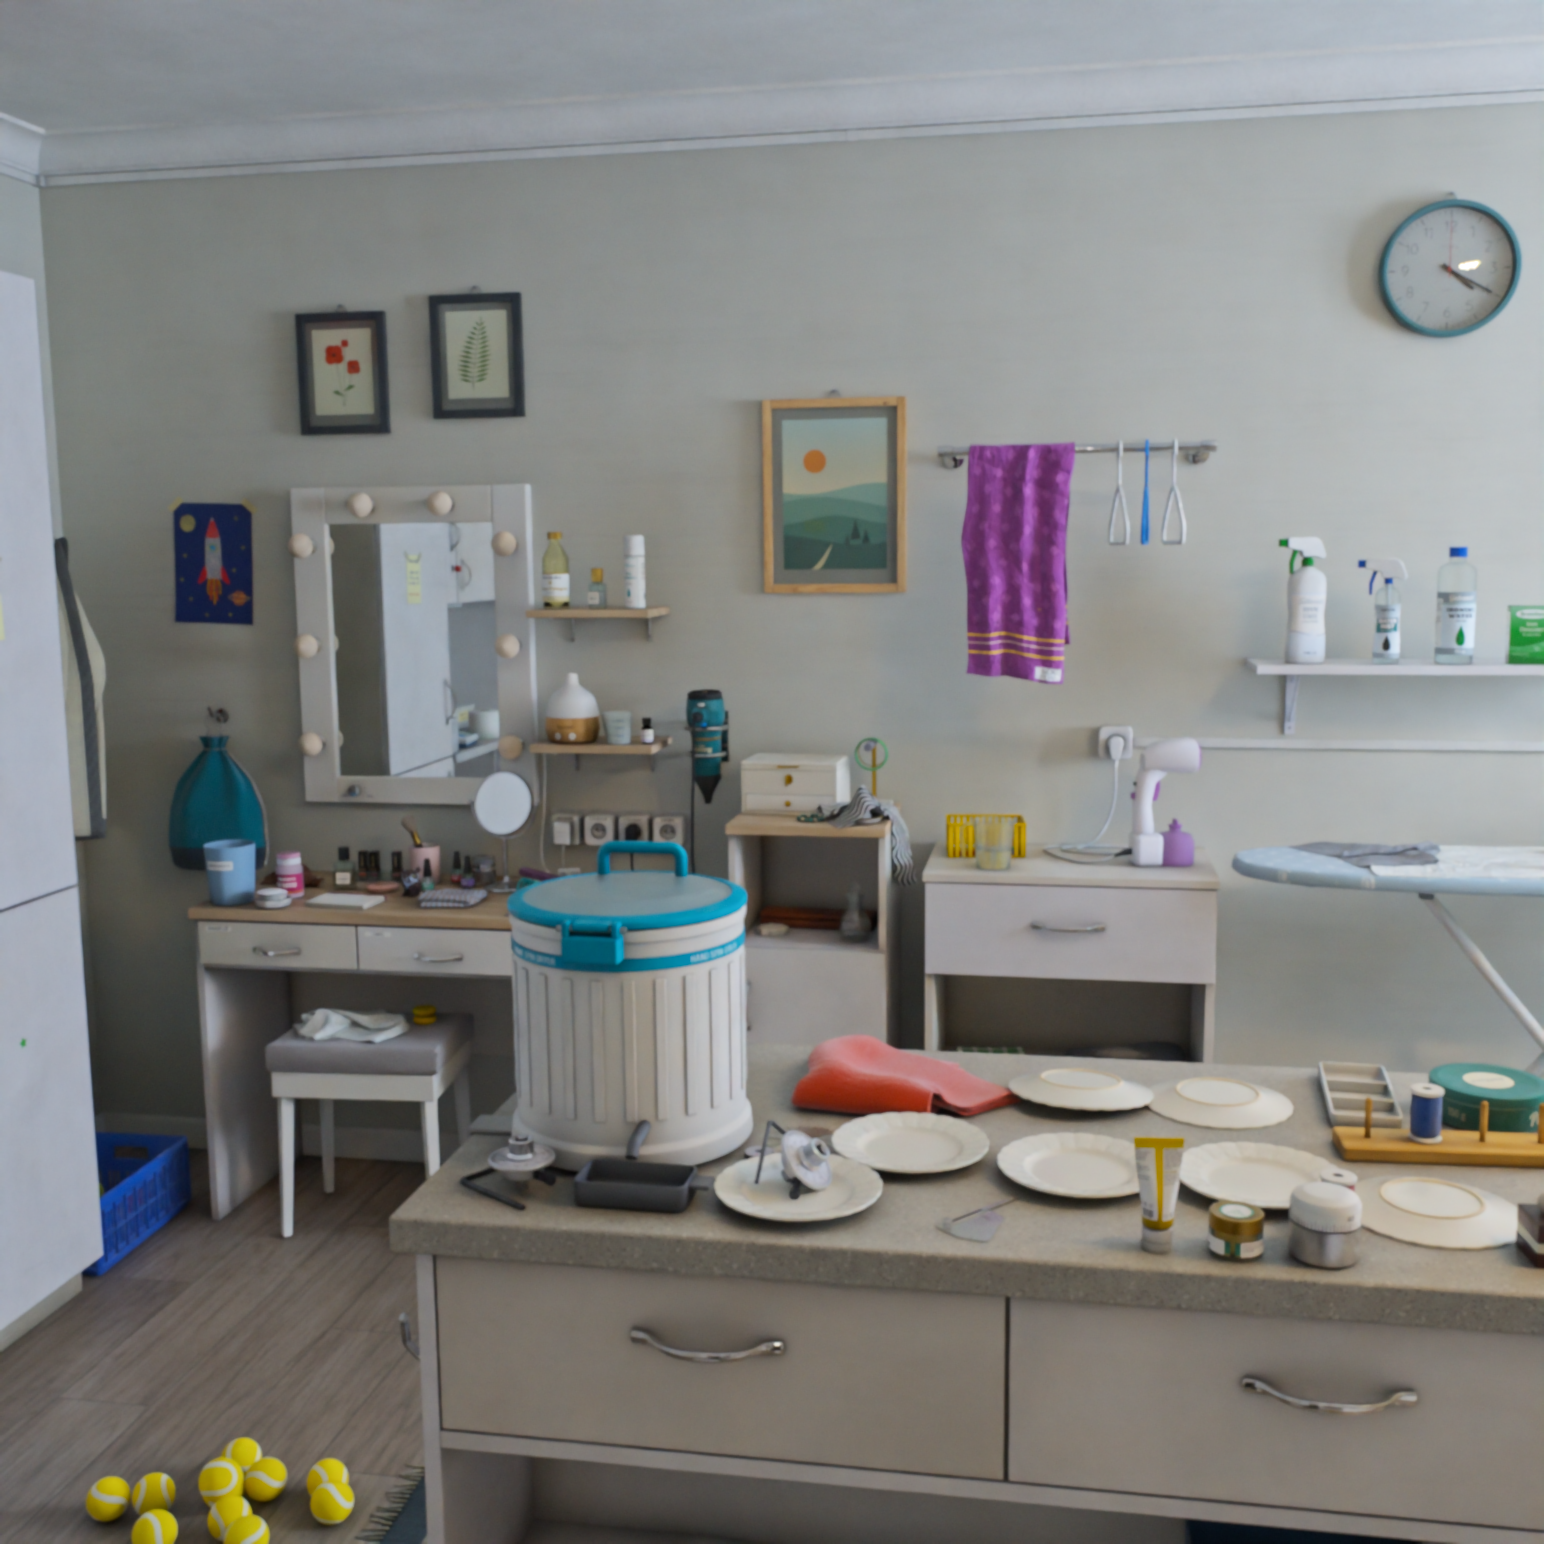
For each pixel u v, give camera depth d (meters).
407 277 3.852
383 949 3.605
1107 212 3.548
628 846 1.818
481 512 3.860
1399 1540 1.673
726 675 3.843
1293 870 3.228
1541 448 3.454
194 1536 2.578
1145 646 3.659
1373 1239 1.513
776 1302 1.546
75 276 4.005
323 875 4.035
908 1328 1.525
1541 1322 1.401
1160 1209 1.481
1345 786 3.621
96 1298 3.407
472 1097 4.111
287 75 3.454
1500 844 3.578
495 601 3.884
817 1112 1.869
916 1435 1.538
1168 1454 1.496
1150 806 3.472
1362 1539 1.686
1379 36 3.268
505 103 3.668
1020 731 3.735
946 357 3.652
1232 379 3.548
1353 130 3.436
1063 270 3.581
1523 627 3.325
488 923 3.548
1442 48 3.312
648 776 3.912
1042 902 3.394
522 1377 1.605
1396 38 3.282
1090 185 3.547
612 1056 1.661
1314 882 3.203
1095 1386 1.499
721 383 3.751
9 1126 3.110
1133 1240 1.516
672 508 3.812
